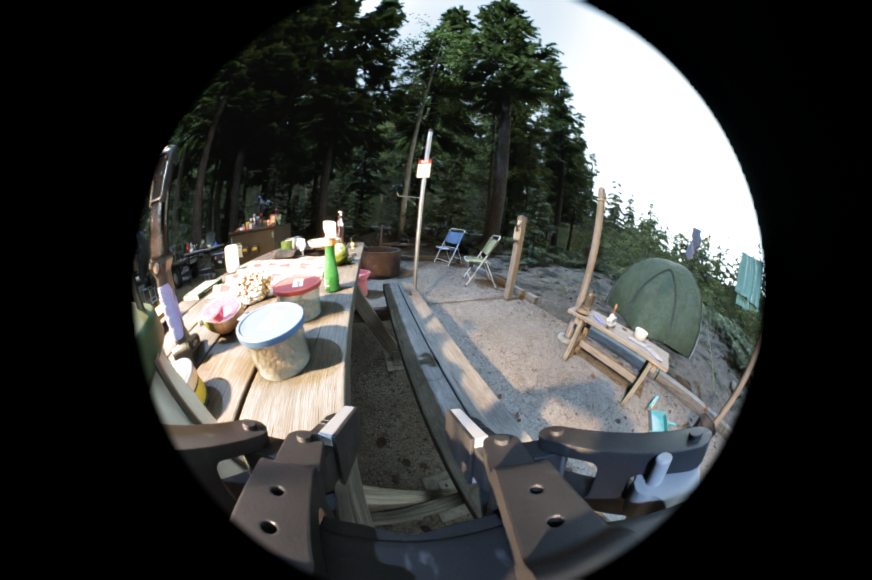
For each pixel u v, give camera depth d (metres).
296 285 0.272
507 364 1.311
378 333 1.111
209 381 0.072
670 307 1.412
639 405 0.700
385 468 0.515
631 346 0.794
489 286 3.177
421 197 1.701
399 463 0.555
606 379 1.064
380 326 1.101
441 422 0.428
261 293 0.303
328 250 0.390
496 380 1.145
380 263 2.785
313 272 0.556
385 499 0.159
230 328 0.162
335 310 0.342
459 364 0.676
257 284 0.285
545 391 1.034
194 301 0.169
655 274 1.899
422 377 0.590
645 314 1.762
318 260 0.727
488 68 4.036
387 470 0.508
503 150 5.835
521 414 0.868
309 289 0.271
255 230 1.776
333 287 0.419
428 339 0.812
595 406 0.834
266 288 0.322
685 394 0.452
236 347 0.154
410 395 0.961
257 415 0.090
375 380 1.020
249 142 2.703
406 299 1.198
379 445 0.620
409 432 0.727
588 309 1.223
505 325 1.903
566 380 1.117
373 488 0.164
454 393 0.553
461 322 1.882
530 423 0.801
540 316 2.201
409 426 0.761
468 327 1.801
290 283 0.277
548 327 1.929
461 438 0.056
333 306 0.356
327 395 0.158
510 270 2.507
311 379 0.171
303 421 0.116
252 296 0.277
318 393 0.156
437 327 0.919
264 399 0.113
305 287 0.271
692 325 0.941
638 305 1.963
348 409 0.064
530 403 0.945
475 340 1.596
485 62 3.562
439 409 0.471
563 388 1.044
